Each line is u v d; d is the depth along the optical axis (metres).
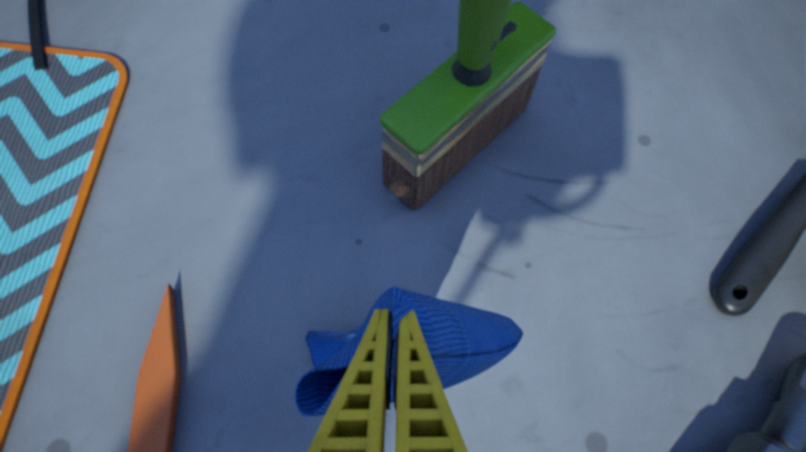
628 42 0.490
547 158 0.447
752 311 0.406
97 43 0.476
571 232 0.424
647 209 0.433
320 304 0.400
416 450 0.138
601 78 0.476
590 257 0.418
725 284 0.398
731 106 0.469
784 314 0.406
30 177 0.425
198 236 0.416
